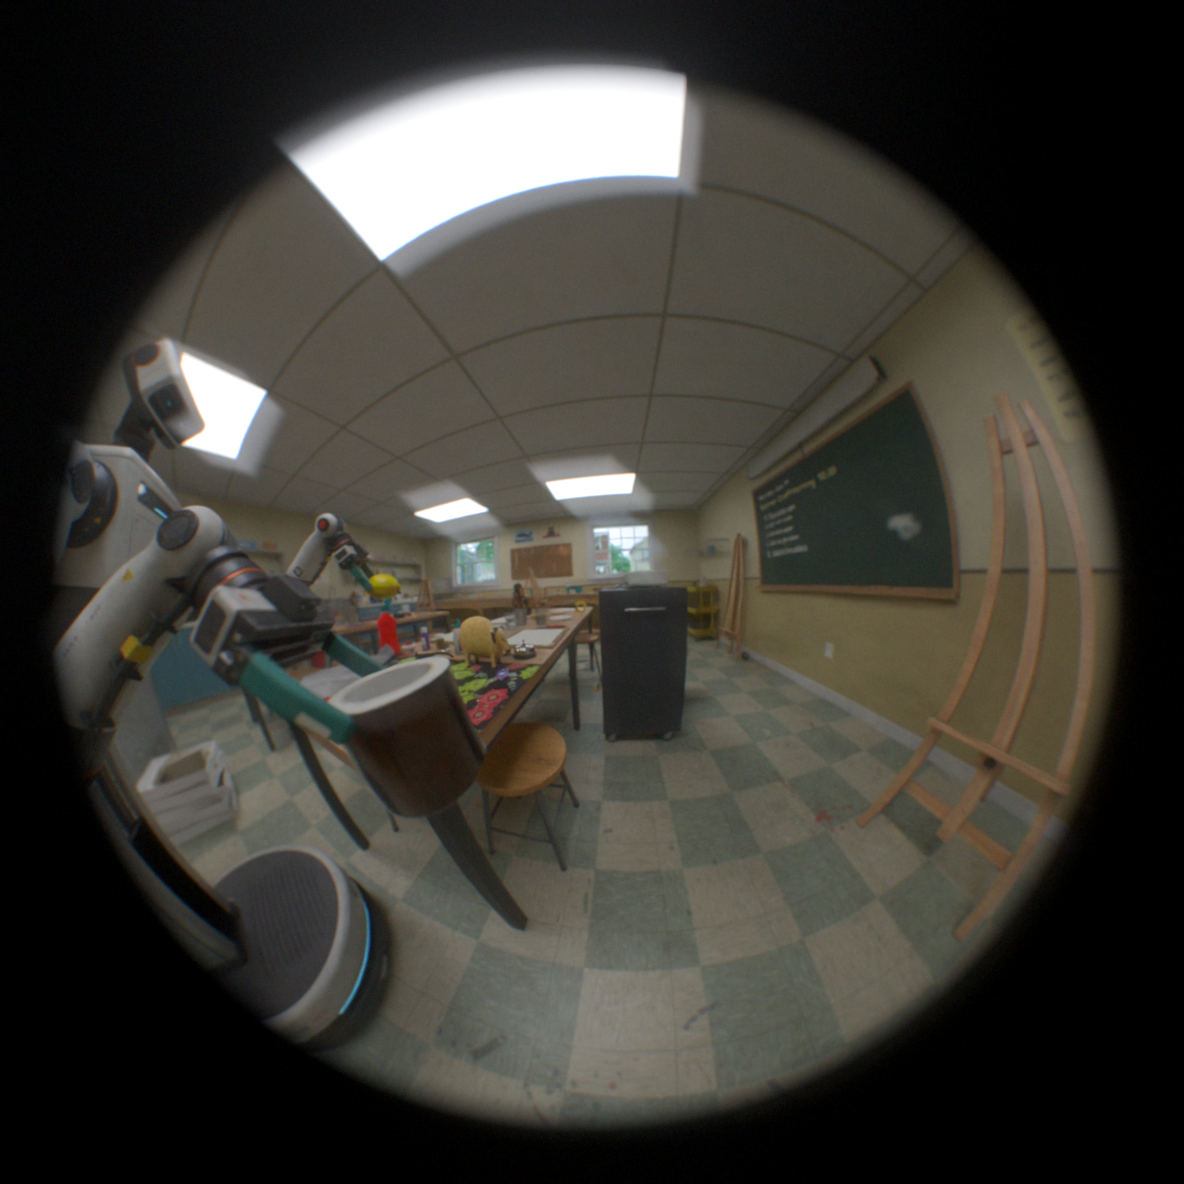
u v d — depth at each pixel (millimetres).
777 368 729
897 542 567
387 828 447
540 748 585
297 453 857
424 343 596
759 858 348
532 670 573
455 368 821
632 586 1116
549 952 173
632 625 1049
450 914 228
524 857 474
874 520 694
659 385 1093
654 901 309
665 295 480
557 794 781
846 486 842
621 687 1077
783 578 1645
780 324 451
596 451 1955
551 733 662
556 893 353
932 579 383
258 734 516
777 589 1680
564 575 4079
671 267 339
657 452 1953
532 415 1377
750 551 2179
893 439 427
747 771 749
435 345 632
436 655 699
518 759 531
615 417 1454
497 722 350
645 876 396
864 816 261
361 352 476
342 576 2532
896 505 531
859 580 857
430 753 110
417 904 223
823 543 1139
